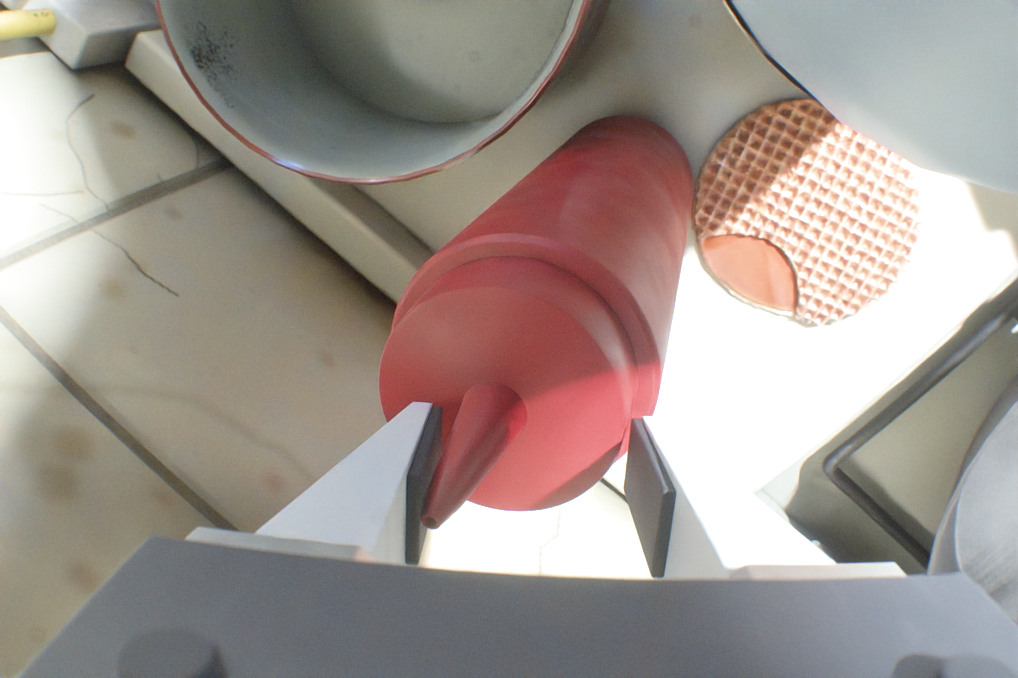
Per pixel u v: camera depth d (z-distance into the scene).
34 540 0.157
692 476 0.104
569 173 0.182
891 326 0.281
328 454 0.241
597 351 0.124
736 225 0.275
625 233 0.155
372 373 0.283
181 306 0.242
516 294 0.124
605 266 0.135
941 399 0.322
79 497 0.173
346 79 0.297
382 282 0.312
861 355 0.289
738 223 0.274
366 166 0.231
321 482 0.093
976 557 0.305
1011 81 0.057
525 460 0.135
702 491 0.098
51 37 0.279
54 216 0.229
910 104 0.073
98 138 0.270
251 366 0.245
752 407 0.311
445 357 0.131
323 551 0.069
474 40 0.278
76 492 0.173
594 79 0.276
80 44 0.277
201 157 0.306
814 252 0.270
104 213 0.249
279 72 0.269
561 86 0.280
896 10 0.061
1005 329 0.300
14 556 0.150
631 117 0.272
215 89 0.234
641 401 0.141
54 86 0.273
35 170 0.237
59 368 0.196
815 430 0.308
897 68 0.069
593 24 0.238
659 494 0.104
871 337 0.285
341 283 0.310
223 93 0.236
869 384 0.293
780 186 0.265
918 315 0.276
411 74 0.289
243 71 0.251
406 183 0.313
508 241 0.136
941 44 0.060
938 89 0.066
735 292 0.292
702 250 0.288
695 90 0.267
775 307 0.288
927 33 0.060
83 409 0.191
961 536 0.303
